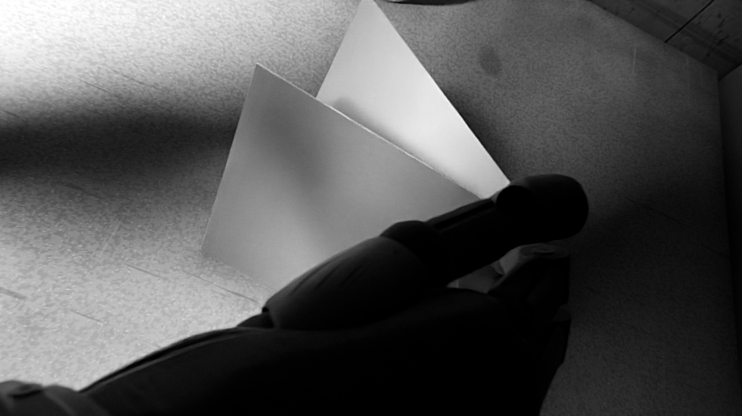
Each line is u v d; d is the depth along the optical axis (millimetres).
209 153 386
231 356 94
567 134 520
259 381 90
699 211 537
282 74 437
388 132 272
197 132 390
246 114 233
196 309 339
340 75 283
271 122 231
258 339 98
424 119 249
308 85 441
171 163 374
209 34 429
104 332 317
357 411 95
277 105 221
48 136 353
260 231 307
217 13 441
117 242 340
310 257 307
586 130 532
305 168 246
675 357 451
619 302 455
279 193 270
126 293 329
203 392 87
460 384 105
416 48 500
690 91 618
